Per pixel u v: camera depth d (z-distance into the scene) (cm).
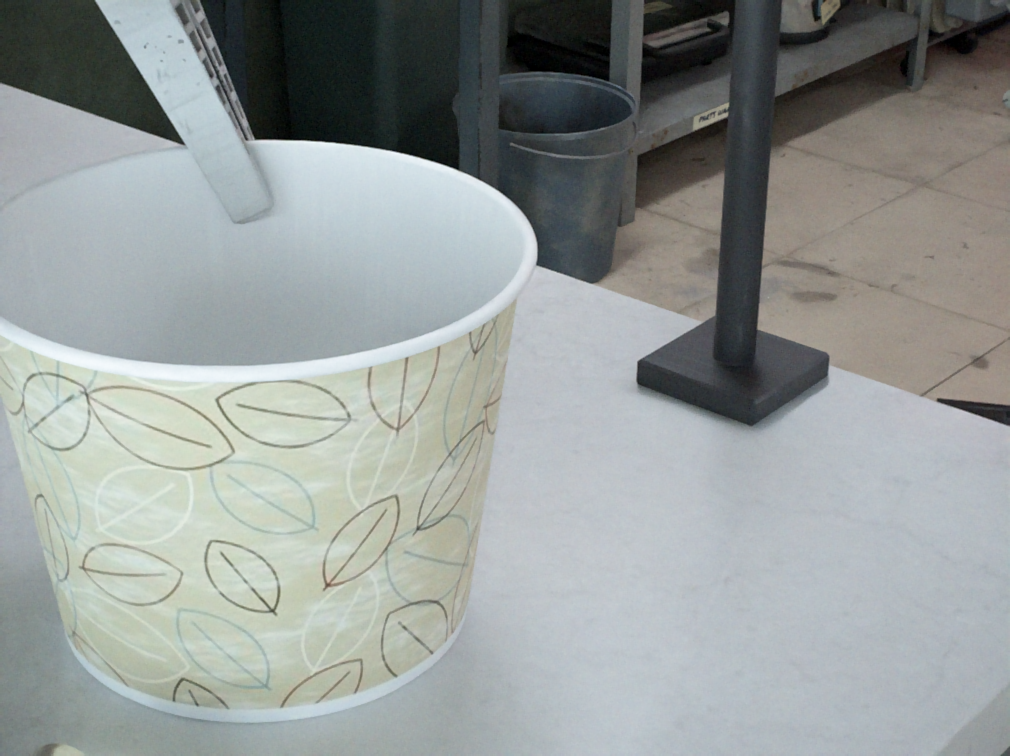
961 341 291.8
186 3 72.3
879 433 83.3
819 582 73.3
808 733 65.4
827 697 67.2
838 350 288.7
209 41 73.5
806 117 374.1
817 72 358.7
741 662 68.9
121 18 68.6
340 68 308.0
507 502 78.0
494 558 74.5
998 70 399.4
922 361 286.0
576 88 313.6
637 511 77.6
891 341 291.5
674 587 72.9
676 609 71.7
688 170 349.7
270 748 64.4
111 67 298.1
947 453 81.9
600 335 91.1
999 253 319.9
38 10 285.1
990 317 299.1
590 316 92.8
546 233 299.2
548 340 90.6
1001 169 352.1
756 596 72.5
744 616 71.3
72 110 116.2
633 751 64.5
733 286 84.3
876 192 341.9
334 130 314.3
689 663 68.8
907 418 84.5
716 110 338.0
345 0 301.7
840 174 349.0
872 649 69.6
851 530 76.5
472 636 70.0
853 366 284.3
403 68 304.2
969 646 69.9
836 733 65.4
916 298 304.6
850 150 359.3
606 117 311.7
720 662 68.8
